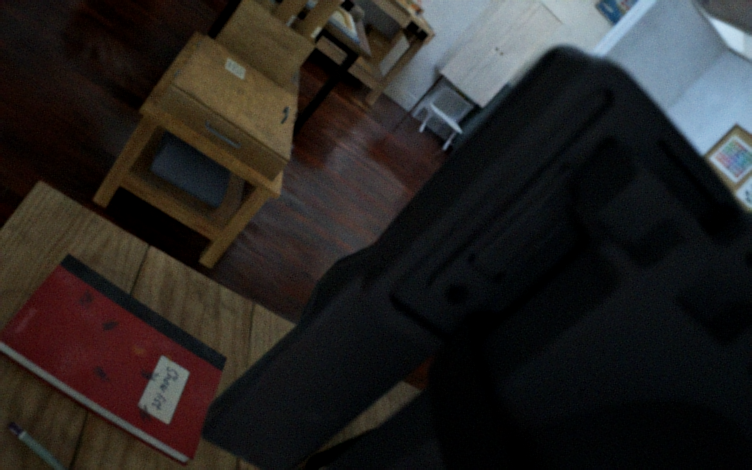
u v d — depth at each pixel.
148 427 0.504
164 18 3.414
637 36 3.309
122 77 2.547
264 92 2.139
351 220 3.128
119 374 0.524
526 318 0.076
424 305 0.090
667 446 0.067
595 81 0.071
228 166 1.792
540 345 0.071
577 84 0.071
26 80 2.021
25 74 2.041
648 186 0.065
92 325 0.542
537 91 0.078
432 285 0.086
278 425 0.110
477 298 0.087
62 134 1.959
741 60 3.235
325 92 2.745
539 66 0.084
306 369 0.102
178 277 0.712
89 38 2.590
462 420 0.070
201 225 1.933
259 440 0.112
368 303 0.087
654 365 0.071
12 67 2.012
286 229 2.586
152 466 0.496
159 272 0.694
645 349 0.070
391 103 5.854
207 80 1.865
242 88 2.021
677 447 0.067
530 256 0.083
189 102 1.723
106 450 0.475
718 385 0.073
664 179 0.079
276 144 1.869
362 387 0.104
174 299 0.679
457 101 6.126
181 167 1.911
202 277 0.744
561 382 0.072
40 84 2.068
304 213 2.817
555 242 0.084
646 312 0.067
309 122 3.800
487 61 5.610
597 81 0.071
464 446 0.068
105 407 0.487
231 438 0.112
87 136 2.056
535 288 0.088
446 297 0.087
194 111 1.739
